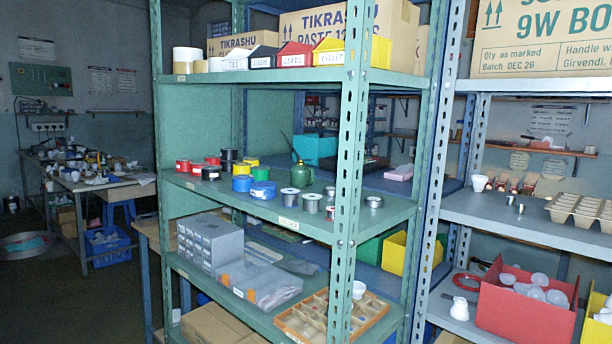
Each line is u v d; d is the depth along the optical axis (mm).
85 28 4470
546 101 2294
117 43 4781
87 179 2748
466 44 2784
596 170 2331
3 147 4049
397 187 1173
